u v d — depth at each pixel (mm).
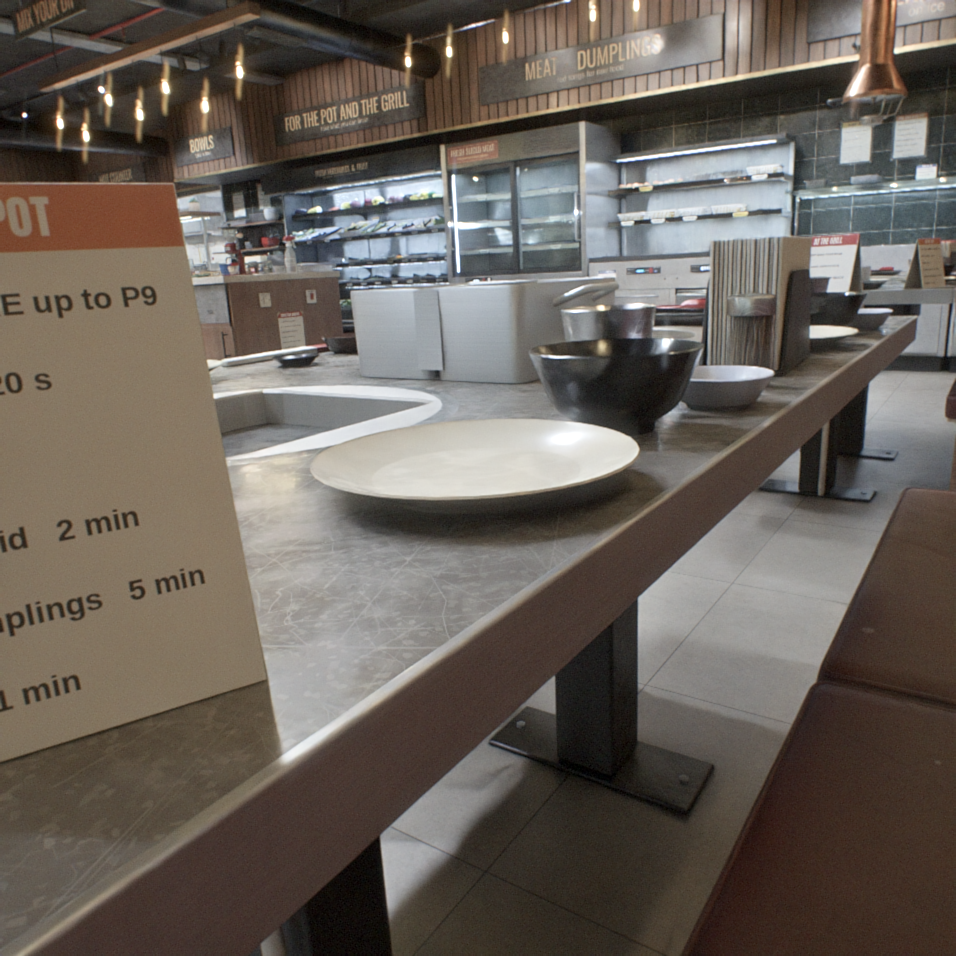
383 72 7437
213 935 164
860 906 483
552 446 441
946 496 1266
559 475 389
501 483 380
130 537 199
